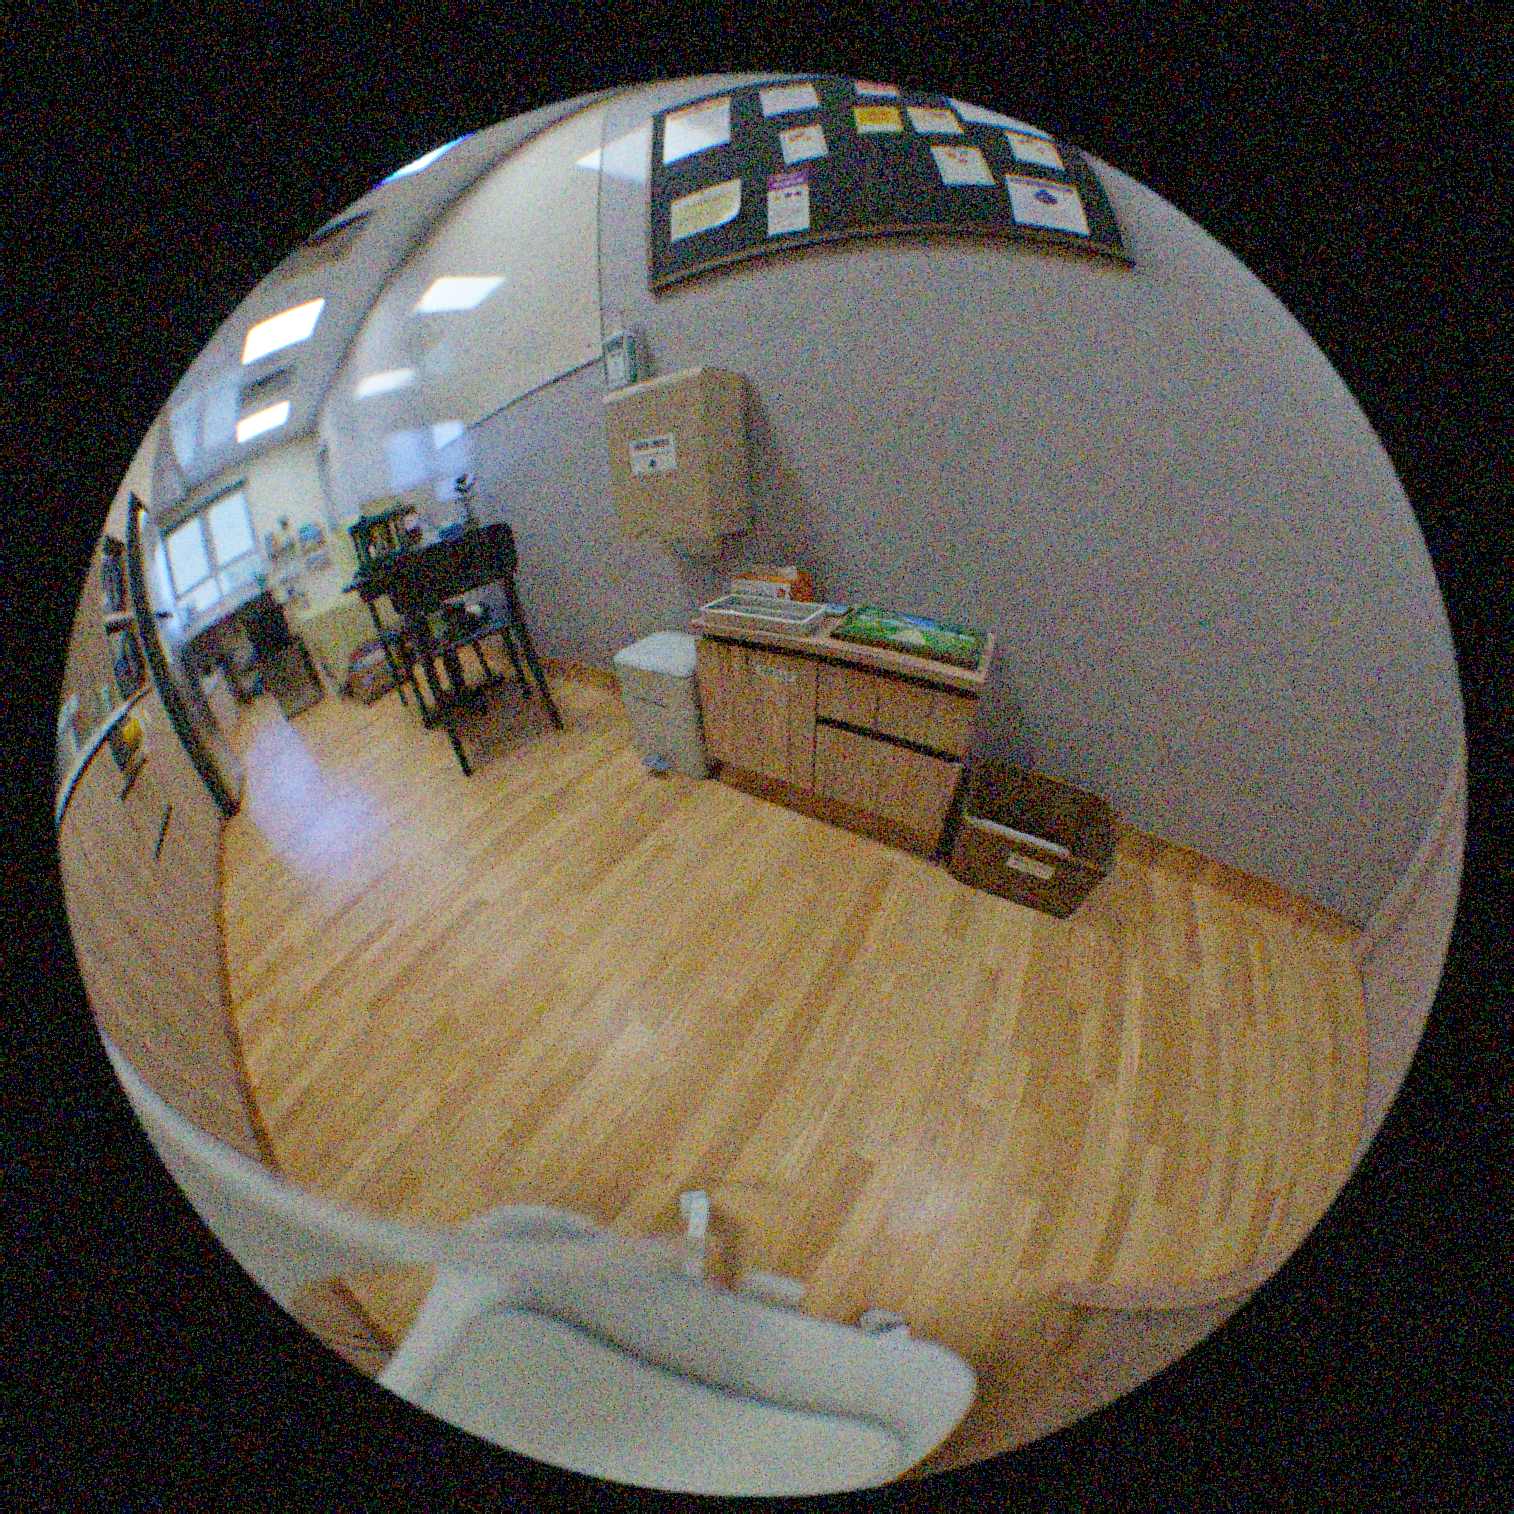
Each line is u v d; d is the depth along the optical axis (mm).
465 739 1560
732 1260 411
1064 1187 423
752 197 412
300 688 2027
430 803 1249
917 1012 725
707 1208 420
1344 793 439
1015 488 664
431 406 1272
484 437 1260
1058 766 942
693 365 800
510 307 817
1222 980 621
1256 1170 252
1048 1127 514
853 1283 371
